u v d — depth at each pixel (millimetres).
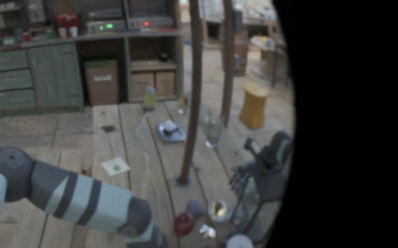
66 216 392
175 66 2471
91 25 2650
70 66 2820
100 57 3072
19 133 2964
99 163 1029
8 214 1882
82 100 3041
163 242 389
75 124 2864
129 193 382
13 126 3146
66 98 3005
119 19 2555
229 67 1269
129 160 992
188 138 706
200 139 953
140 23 2479
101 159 1048
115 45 3122
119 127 1230
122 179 906
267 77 2486
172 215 677
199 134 986
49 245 1057
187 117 1137
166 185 827
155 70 2719
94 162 1043
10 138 2907
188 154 722
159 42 2903
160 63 2637
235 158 759
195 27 550
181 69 2412
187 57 4080
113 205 363
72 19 2929
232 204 588
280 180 332
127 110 1361
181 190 752
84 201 367
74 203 369
